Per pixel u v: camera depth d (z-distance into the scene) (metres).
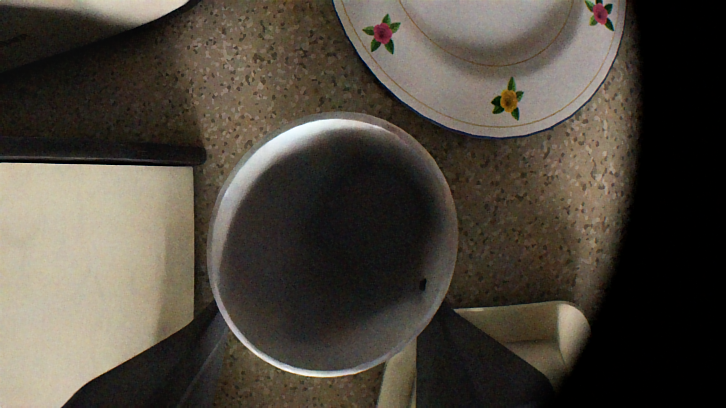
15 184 0.211
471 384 0.070
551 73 0.149
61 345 0.204
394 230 0.199
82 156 0.220
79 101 0.339
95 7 0.267
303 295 0.175
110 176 0.229
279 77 0.255
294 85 0.249
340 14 0.222
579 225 0.136
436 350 0.099
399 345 0.107
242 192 0.159
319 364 0.125
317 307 0.168
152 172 0.244
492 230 0.170
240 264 0.161
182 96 0.291
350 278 0.200
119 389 0.108
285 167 0.169
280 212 0.187
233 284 0.154
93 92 0.332
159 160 0.243
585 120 0.142
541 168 0.157
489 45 0.177
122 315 0.220
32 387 0.195
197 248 0.270
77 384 0.203
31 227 0.209
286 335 0.145
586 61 0.135
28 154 0.211
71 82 0.345
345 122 0.134
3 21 0.275
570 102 0.140
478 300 0.167
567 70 0.143
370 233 0.206
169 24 0.303
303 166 0.179
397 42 0.203
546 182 0.154
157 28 0.308
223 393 0.242
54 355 0.202
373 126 0.126
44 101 0.359
